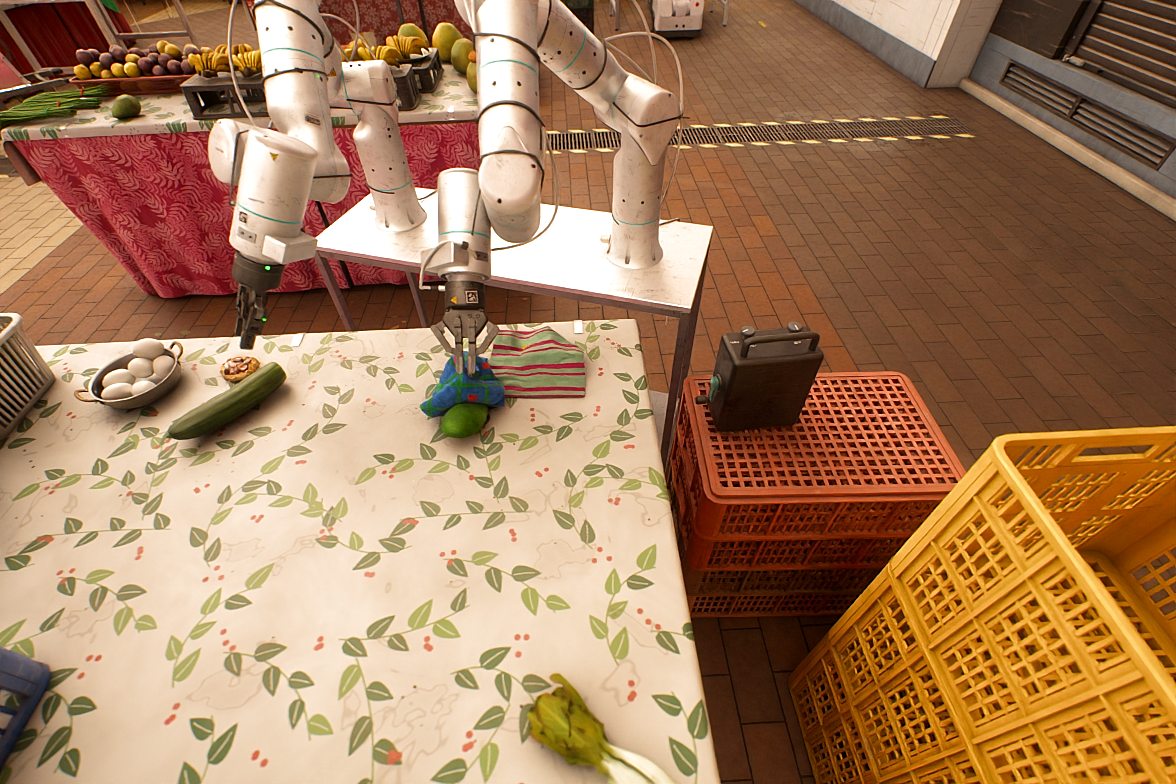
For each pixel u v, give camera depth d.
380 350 1.171
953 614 0.821
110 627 0.768
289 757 0.653
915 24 4.934
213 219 2.531
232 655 0.737
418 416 1.035
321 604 0.784
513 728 0.669
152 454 0.986
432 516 0.882
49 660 0.738
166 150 2.286
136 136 2.238
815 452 1.238
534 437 0.992
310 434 1.010
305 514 0.890
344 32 5.194
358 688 0.705
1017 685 0.703
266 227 0.854
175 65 2.397
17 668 0.679
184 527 0.878
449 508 0.891
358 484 0.929
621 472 0.933
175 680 0.717
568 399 1.057
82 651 0.746
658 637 0.741
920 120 4.325
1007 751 0.726
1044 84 4.062
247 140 0.815
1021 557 0.688
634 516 0.873
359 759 0.650
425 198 1.721
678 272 1.399
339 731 0.671
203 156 2.308
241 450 0.987
